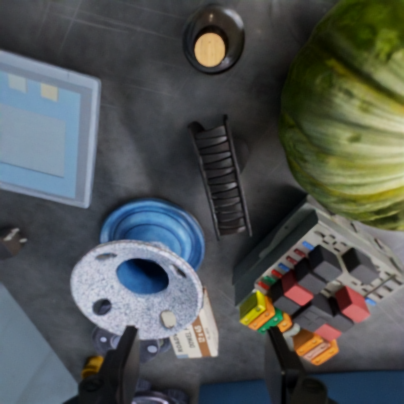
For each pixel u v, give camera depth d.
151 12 0.269
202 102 0.300
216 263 0.393
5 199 0.367
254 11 0.264
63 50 0.287
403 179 0.200
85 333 0.470
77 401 0.146
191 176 0.338
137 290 0.351
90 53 0.287
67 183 0.305
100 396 0.140
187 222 0.358
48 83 0.261
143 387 0.508
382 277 0.329
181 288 0.320
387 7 0.185
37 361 0.464
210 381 0.506
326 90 0.200
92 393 0.142
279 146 0.316
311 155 0.221
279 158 0.322
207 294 0.414
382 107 0.186
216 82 0.291
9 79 0.262
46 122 0.278
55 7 0.273
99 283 0.325
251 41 0.274
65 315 0.455
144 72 0.291
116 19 0.273
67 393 0.508
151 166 0.335
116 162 0.336
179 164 0.332
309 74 0.211
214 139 0.252
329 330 0.336
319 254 0.304
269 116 0.303
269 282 0.340
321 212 0.318
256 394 0.476
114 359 0.159
